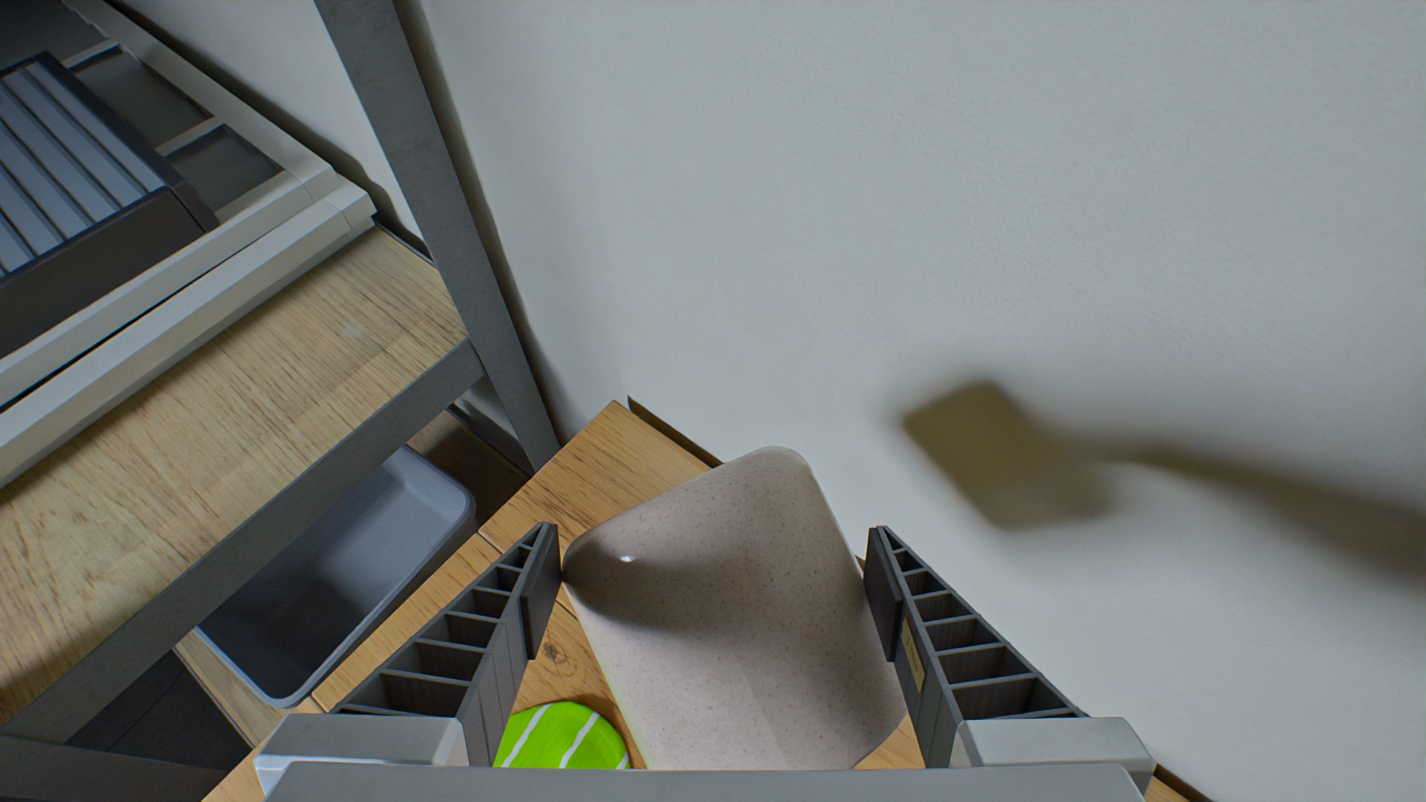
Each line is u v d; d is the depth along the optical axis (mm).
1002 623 374
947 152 200
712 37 225
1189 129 155
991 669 145
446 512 812
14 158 443
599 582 175
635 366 450
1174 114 155
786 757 163
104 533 401
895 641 164
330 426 445
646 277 361
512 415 577
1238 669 273
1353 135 135
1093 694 364
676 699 169
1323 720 261
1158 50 148
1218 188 159
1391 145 132
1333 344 166
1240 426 199
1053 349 225
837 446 357
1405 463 173
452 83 350
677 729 169
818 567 179
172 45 630
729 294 323
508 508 439
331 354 476
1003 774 99
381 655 388
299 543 734
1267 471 203
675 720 169
